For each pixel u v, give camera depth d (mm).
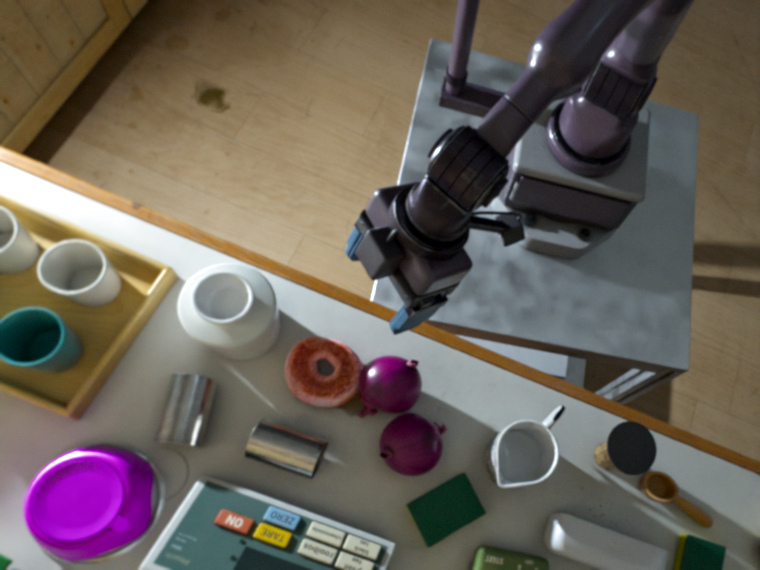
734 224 2136
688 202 1163
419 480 756
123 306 724
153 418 704
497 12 2154
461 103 898
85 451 639
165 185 1685
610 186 916
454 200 474
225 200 1714
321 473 731
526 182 919
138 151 1694
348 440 749
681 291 1100
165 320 738
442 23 2081
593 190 918
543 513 782
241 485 706
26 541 640
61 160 1636
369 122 1899
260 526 658
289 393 749
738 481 863
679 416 1864
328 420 751
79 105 1691
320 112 1868
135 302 728
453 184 450
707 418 1885
